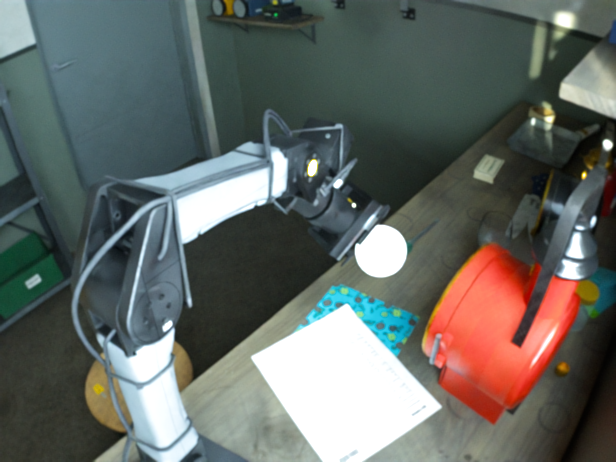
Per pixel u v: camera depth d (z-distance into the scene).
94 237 0.371
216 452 0.621
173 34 2.601
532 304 0.480
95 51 2.257
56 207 2.279
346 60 2.227
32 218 2.180
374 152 2.445
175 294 0.366
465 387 0.682
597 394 0.691
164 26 2.524
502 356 0.534
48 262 2.006
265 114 0.490
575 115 1.551
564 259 0.462
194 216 0.381
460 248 1.004
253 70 2.763
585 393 0.683
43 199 1.836
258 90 2.837
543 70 1.551
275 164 0.466
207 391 0.758
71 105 2.293
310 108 2.603
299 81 2.543
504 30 1.574
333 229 0.628
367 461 0.643
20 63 1.780
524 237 1.019
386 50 2.029
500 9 1.533
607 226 1.029
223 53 2.724
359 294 0.913
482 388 0.584
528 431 0.647
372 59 2.114
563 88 0.447
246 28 2.585
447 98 1.947
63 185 2.263
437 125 2.067
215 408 0.731
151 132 2.809
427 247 1.014
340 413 0.710
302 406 0.726
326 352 0.808
